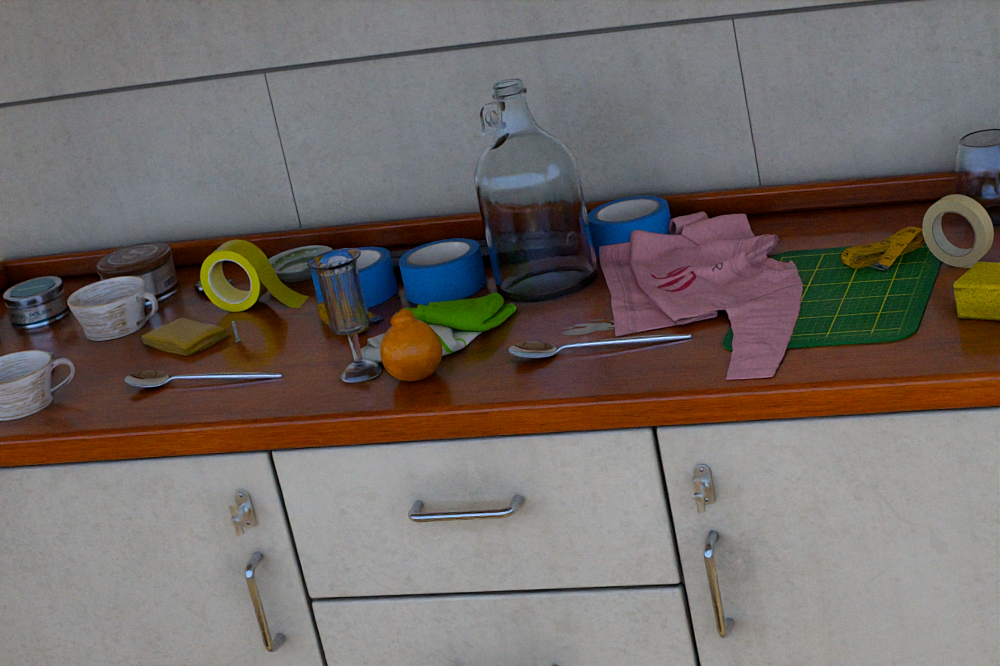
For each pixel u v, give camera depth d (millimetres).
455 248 3031
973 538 2588
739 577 2682
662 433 2622
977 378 2490
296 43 3119
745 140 3037
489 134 3120
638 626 2744
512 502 2687
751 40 2974
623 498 2672
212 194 3260
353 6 3076
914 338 2604
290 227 3254
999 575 2601
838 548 2634
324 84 3144
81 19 3179
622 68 3033
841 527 2621
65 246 3356
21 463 2841
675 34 2995
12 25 3208
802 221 3011
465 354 2800
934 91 2946
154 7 3145
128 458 2800
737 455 2612
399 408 2686
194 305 3143
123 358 3007
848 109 2985
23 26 3205
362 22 3083
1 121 3288
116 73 3203
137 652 2942
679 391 2588
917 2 2899
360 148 3174
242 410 2768
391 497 2746
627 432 2633
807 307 2735
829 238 2937
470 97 3102
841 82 2971
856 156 3011
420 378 2742
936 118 2962
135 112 3231
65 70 3220
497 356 2775
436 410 2668
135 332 3089
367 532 2776
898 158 2998
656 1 2974
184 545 2849
